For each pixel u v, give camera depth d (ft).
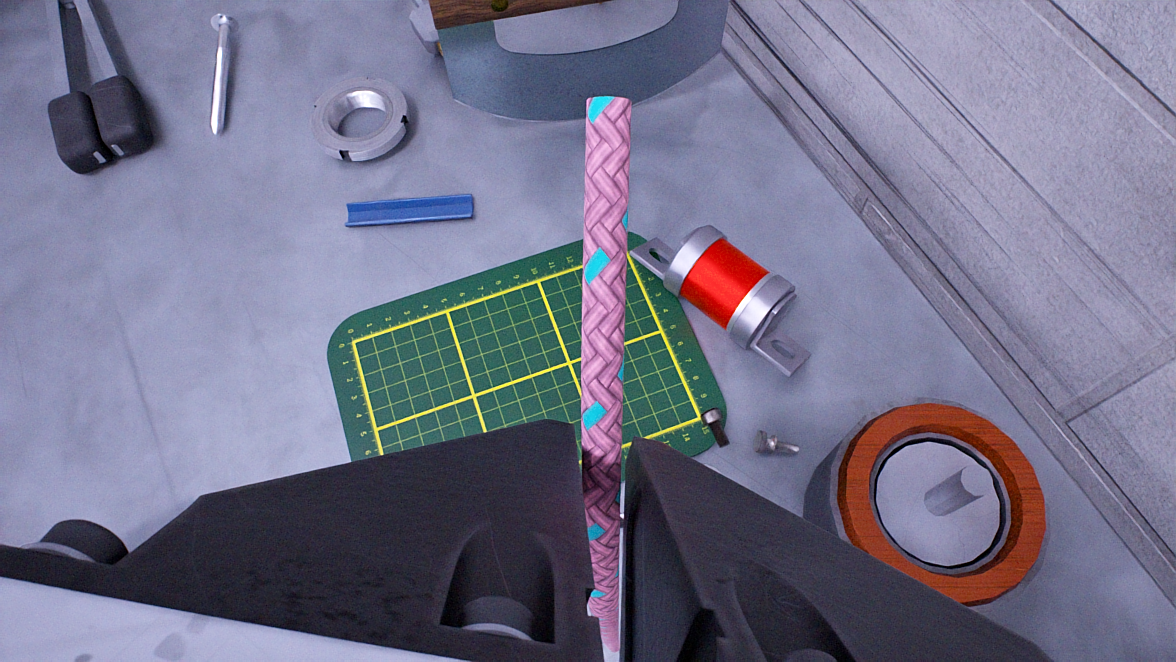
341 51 1.564
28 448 1.218
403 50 1.563
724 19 1.336
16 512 1.174
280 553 0.173
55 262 1.363
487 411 1.225
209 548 0.167
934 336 1.284
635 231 1.375
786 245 1.360
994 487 1.028
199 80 1.537
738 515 0.275
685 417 1.217
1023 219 1.394
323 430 1.226
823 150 1.882
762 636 0.206
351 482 0.225
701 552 0.232
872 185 1.767
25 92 1.533
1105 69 1.108
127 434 1.226
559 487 0.262
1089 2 1.081
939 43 1.379
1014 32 1.222
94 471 1.201
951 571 0.968
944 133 1.476
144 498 1.183
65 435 1.227
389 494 0.222
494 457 0.279
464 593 0.191
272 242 1.374
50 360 1.282
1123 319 1.291
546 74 1.351
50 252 1.372
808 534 0.271
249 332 1.300
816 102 1.808
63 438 1.224
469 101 1.363
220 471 1.200
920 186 1.615
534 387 1.241
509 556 0.211
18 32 1.604
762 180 1.418
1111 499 1.521
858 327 1.292
